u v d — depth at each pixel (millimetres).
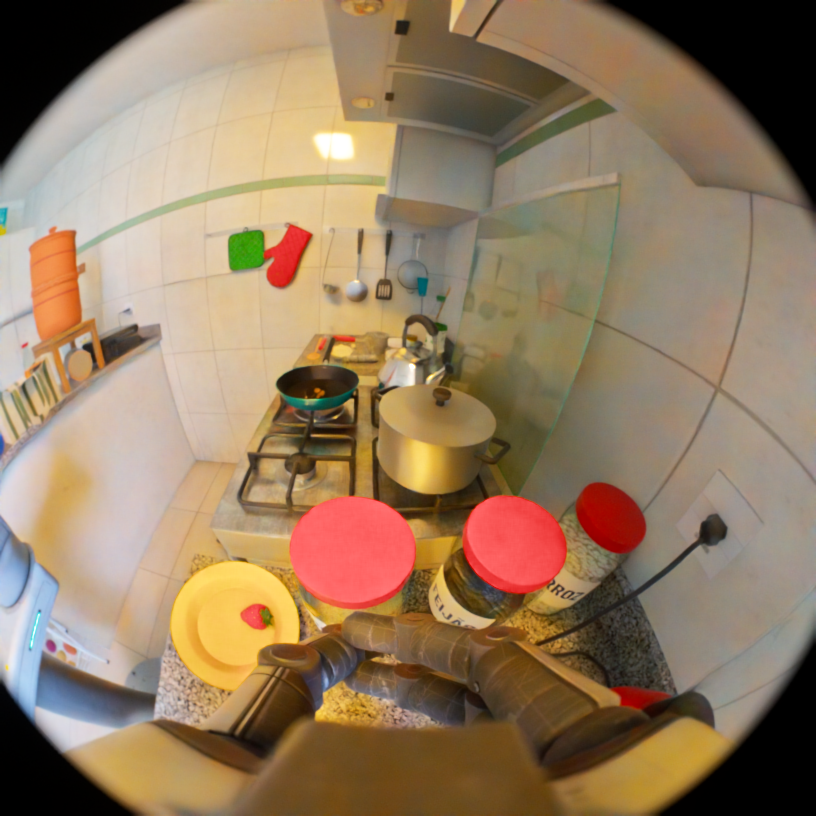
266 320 1174
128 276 859
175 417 1345
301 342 1261
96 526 621
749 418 99
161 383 1181
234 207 833
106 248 707
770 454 71
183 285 987
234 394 1369
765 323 65
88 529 567
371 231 999
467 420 425
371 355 934
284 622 233
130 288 901
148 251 825
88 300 828
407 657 70
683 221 126
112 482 775
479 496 497
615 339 292
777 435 64
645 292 223
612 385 306
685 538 160
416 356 620
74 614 319
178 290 994
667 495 203
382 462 471
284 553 413
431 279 1150
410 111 355
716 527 113
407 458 411
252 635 218
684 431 187
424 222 933
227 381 1320
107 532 684
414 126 455
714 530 112
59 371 448
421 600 293
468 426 413
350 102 318
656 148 99
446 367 568
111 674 320
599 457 330
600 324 319
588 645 216
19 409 256
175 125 432
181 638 175
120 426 853
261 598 261
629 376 273
